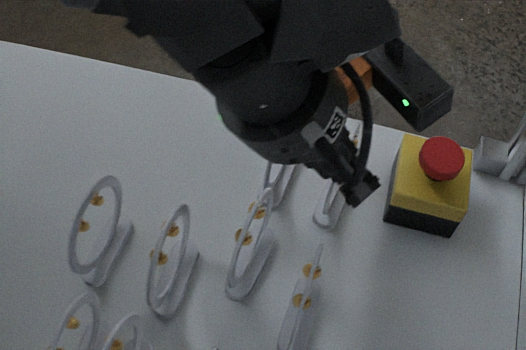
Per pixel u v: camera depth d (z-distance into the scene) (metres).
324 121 0.338
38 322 0.470
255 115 0.321
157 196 0.543
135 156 0.567
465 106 1.790
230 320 0.479
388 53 0.359
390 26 0.276
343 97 0.355
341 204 0.534
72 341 0.462
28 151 0.566
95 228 0.522
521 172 0.549
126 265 0.503
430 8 2.045
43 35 1.909
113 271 0.499
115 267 0.501
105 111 0.596
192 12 0.244
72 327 0.397
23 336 0.462
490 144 0.556
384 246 0.522
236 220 0.532
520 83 1.860
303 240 0.523
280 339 0.463
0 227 0.518
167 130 0.585
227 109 0.350
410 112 0.353
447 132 1.730
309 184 0.555
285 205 0.542
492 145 0.555
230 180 0.555
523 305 0.481
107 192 0.543
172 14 0.242
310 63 0.304
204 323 0.477
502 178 0.564
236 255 0.427
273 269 0.506
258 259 0.502
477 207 0.547
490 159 0.548
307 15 0.262
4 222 0.521
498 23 2.024
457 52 1.924
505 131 1.742
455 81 1.848
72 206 0.533
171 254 0.501
